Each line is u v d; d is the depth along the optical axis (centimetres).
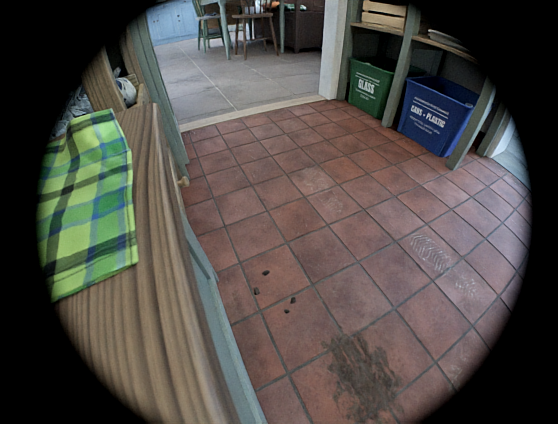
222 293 55.9
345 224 70.6
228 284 57.5
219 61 230.8
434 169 90.7
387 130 113.4
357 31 112.1
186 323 8.4
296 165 92.6
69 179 14.8
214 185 84.6
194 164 94.4
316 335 48.9
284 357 45.9
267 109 131.4
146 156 16.7
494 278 55.7
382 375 42.6
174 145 74.6
